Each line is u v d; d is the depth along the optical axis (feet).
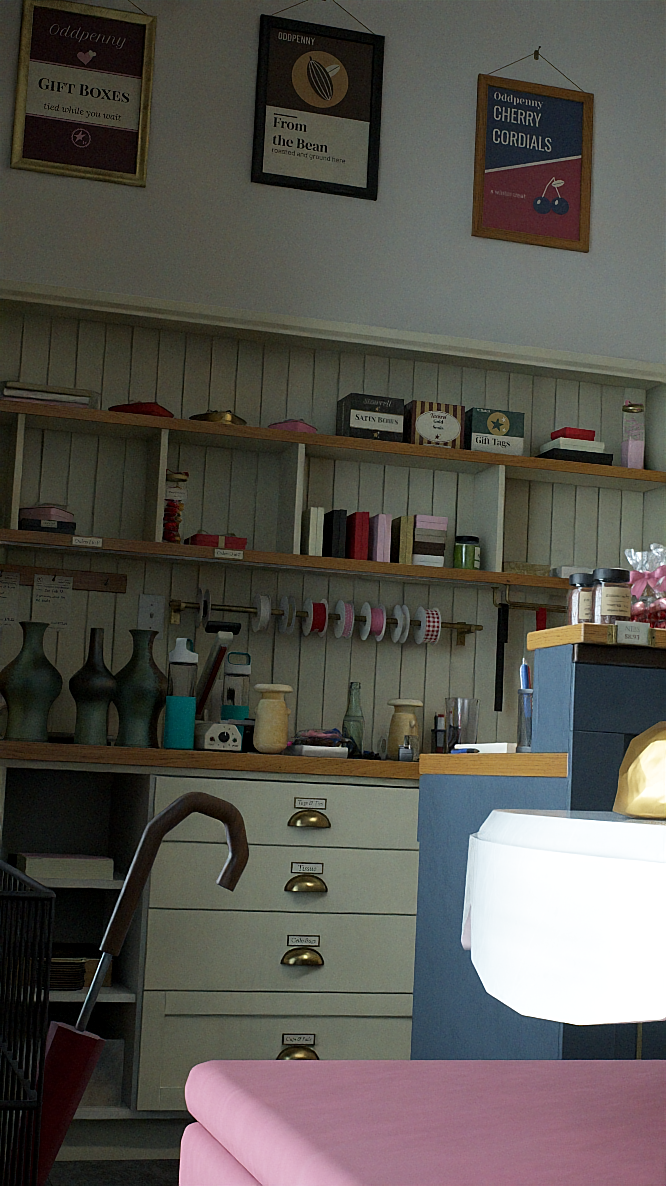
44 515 13.643
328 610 14.762
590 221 15.944
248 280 14.898
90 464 14.277
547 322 15.708
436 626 14.614
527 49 15.930
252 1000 12.392
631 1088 0.797
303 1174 0.619
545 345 15.679
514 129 15.784
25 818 13.841
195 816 12.404
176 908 12.362
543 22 16.009
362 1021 12.644
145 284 14.622
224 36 15.058
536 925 0.502
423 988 9.190
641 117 16.216
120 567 14.265
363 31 15.457
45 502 14.135
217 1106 0.753
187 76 14.920
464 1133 0.675
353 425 14.470
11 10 14.514
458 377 15.338
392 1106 0.725
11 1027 3.104
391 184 15.387
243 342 14.777
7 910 3.309
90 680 12.526
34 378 14.210
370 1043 12.645
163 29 14.898
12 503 13.449
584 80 16.075
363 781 12.872
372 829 12.787
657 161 16.219
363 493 14.962
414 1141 0.655
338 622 14.550
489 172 15.665
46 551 14.049
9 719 12.646
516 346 14.782
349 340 14.332
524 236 15.680
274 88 15.127
